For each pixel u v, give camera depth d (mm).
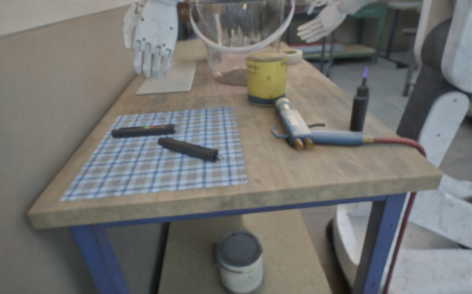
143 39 575
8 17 458
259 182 482
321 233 1482
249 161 540
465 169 1894
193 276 1098
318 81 936
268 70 716
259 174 502
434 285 811
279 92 754
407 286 812
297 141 558
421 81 795
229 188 472
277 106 703
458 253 898
